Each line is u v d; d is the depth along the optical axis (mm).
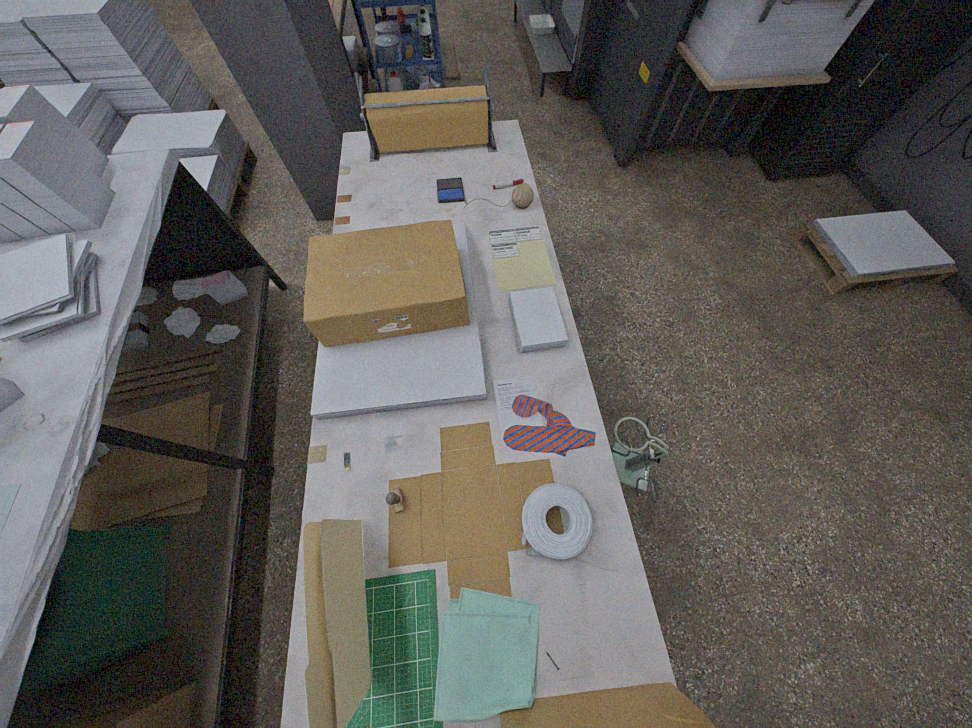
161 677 1224
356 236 1037
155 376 1749
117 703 1148
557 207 2665
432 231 1050
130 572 1220
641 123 2571
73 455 904
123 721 972
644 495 1731
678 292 2300
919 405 1946
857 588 1555
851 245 2266
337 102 2140
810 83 2059
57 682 1026
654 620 776
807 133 2428
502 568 819
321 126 2013
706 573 1581
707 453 1825
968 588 1555
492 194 1409
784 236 2531
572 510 825
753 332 2161
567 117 3207
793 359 2076
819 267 2376
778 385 2000
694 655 1448
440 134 1466
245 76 1756
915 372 2038
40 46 2205
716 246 2486
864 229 2332
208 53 3747
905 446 1842
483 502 884
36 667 937
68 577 1056
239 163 2683
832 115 2319
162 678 1223
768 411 1929
